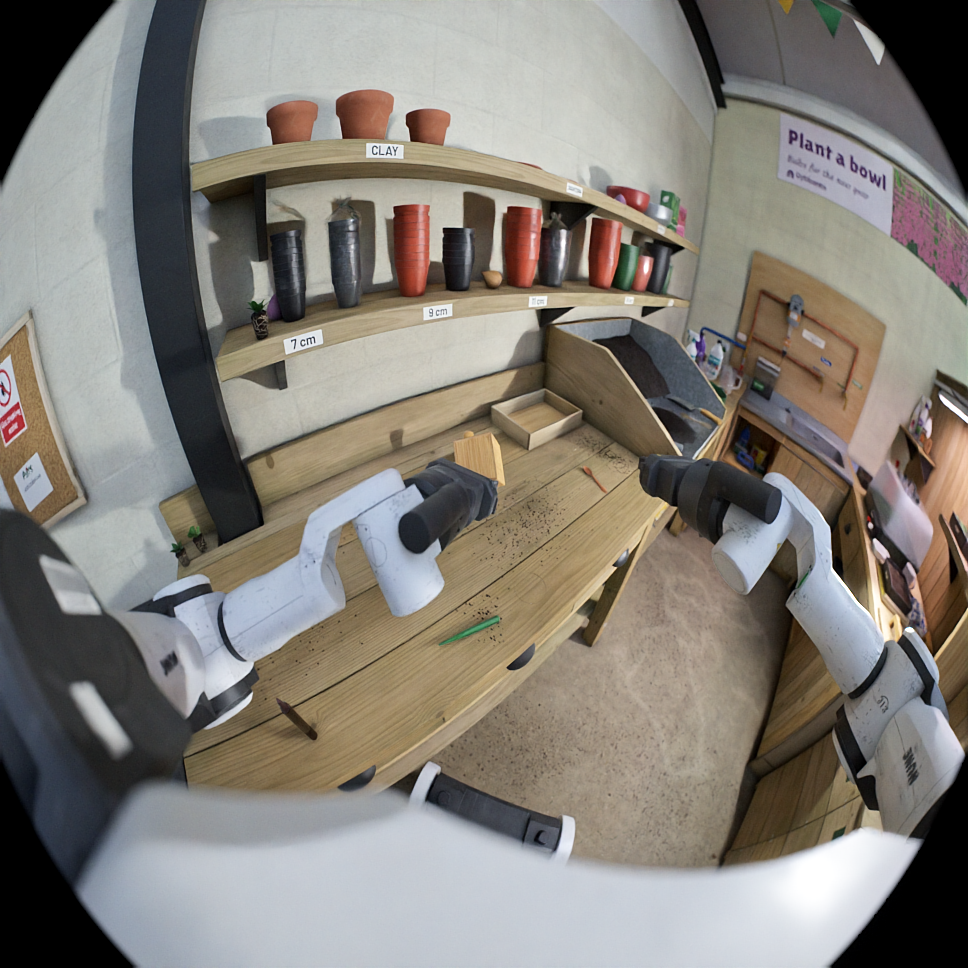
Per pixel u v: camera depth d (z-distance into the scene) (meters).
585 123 0.904
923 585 0.438
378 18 0.392
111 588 0.508
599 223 1.016
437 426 1.097
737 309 1.922
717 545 0.299
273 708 0.428
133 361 0.430
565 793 0.972
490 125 0.734
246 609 0.253
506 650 0.566
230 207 0.461
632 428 1.065
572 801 0.946
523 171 0.617
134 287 0.370
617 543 0.774
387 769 0.868
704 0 0.572
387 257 0.772
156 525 0.596
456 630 0.592
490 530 0.792
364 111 0.421
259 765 0.349
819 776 0.429
